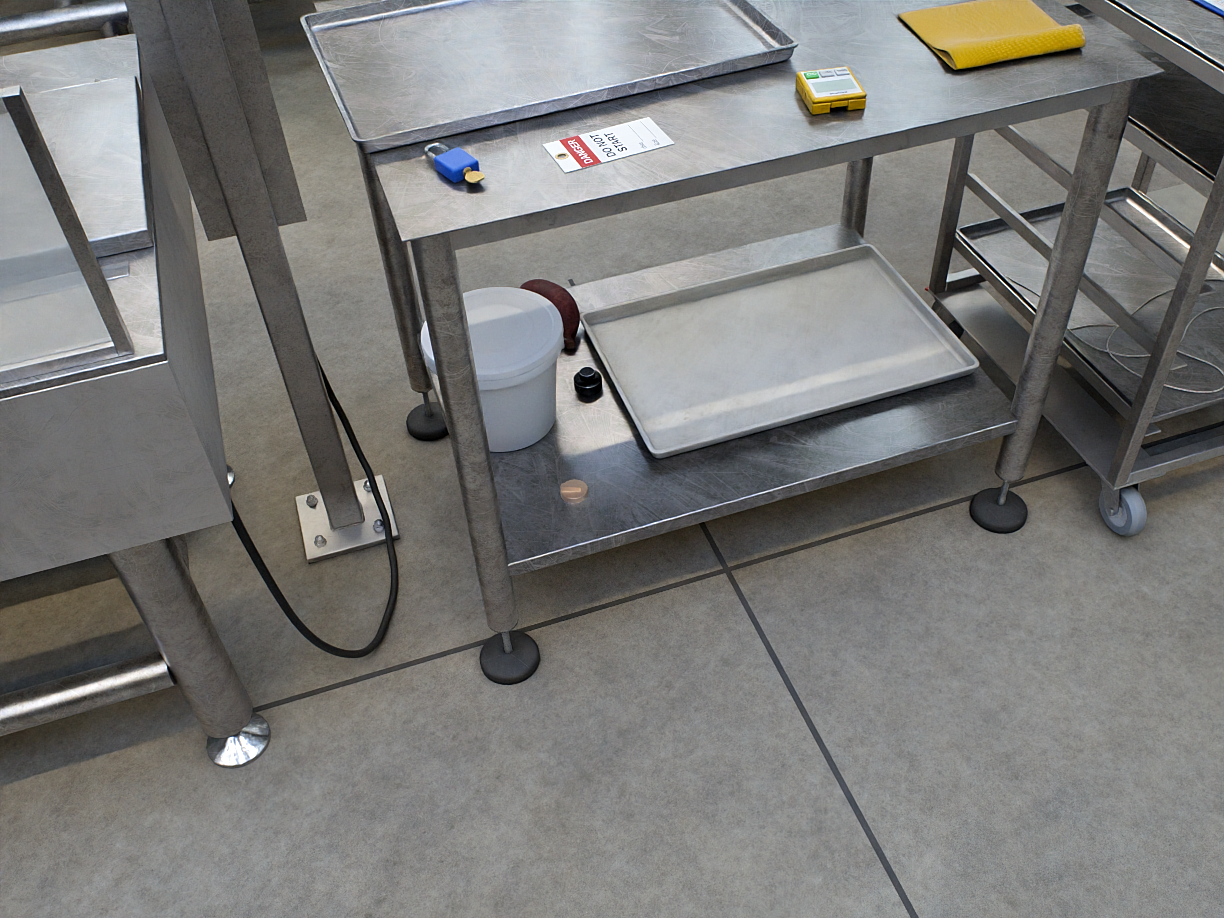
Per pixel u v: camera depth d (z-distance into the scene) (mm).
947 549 2038
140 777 1784
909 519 2094
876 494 2142
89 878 1669
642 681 1868
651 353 2072
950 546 2043
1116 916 1561
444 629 1963
